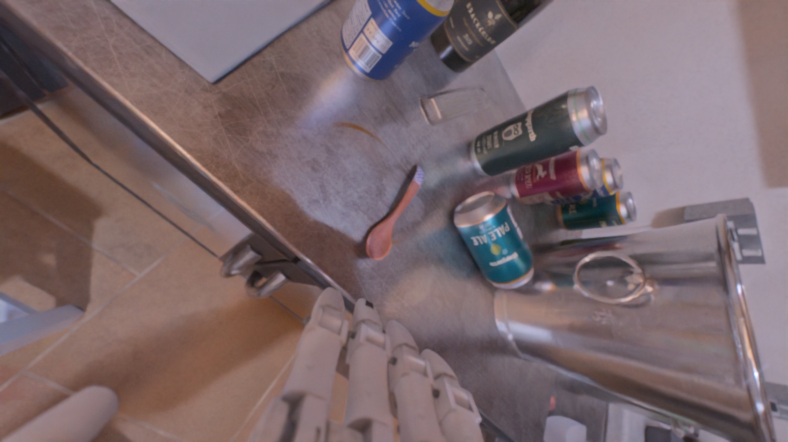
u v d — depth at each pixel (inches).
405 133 12.16
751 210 18.48
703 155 18.88
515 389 14.48
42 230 27.52
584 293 9.81
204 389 33.51
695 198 21.06
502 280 12.39
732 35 14.54
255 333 37.73
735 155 18.01
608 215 17.93
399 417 3.43
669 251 9.36
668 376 8.58
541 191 15.57
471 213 11.62
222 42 7.84
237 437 34.85
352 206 9.93
